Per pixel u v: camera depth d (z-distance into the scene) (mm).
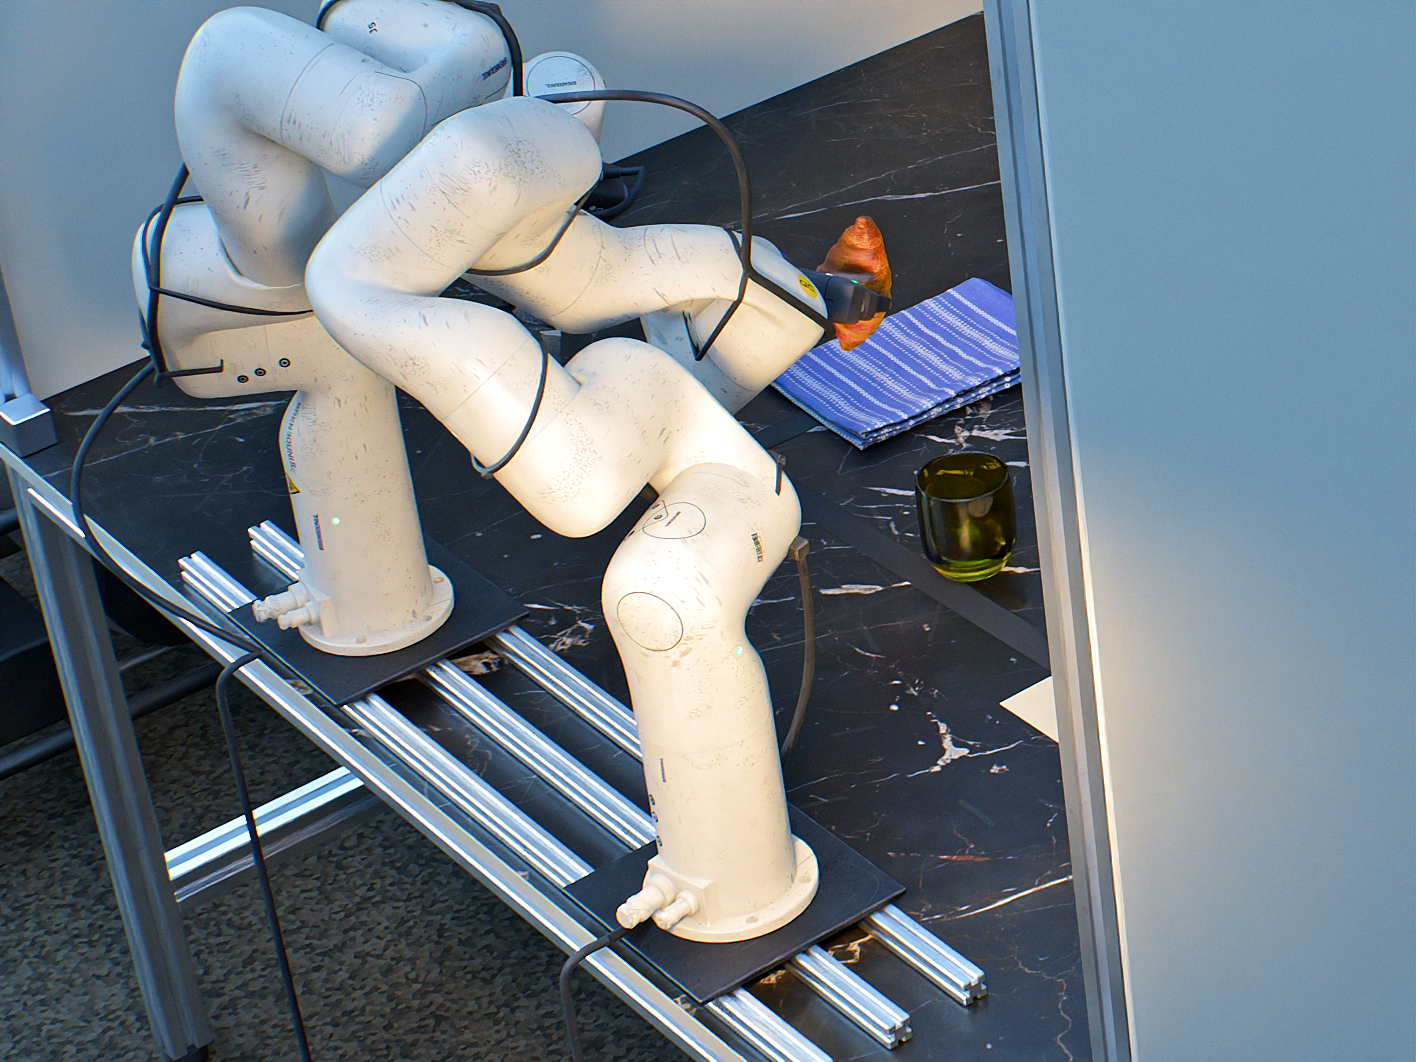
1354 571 2301
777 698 3131
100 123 3524
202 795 4281
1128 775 2229
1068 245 2057
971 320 3606
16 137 3471
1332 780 2353
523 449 2682
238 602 3244
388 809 3944
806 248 3761
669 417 2762
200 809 4259
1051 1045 2759
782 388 3527
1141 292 2105
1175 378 2145
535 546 3336
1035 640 3185
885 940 2854
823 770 3047
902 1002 2805
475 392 2672
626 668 2757
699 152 3940
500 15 2929
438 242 2697
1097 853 2263
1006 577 3265
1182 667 2229
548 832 2993
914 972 2833
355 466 3093
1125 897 2263
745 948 2822
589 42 3859
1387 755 2380
